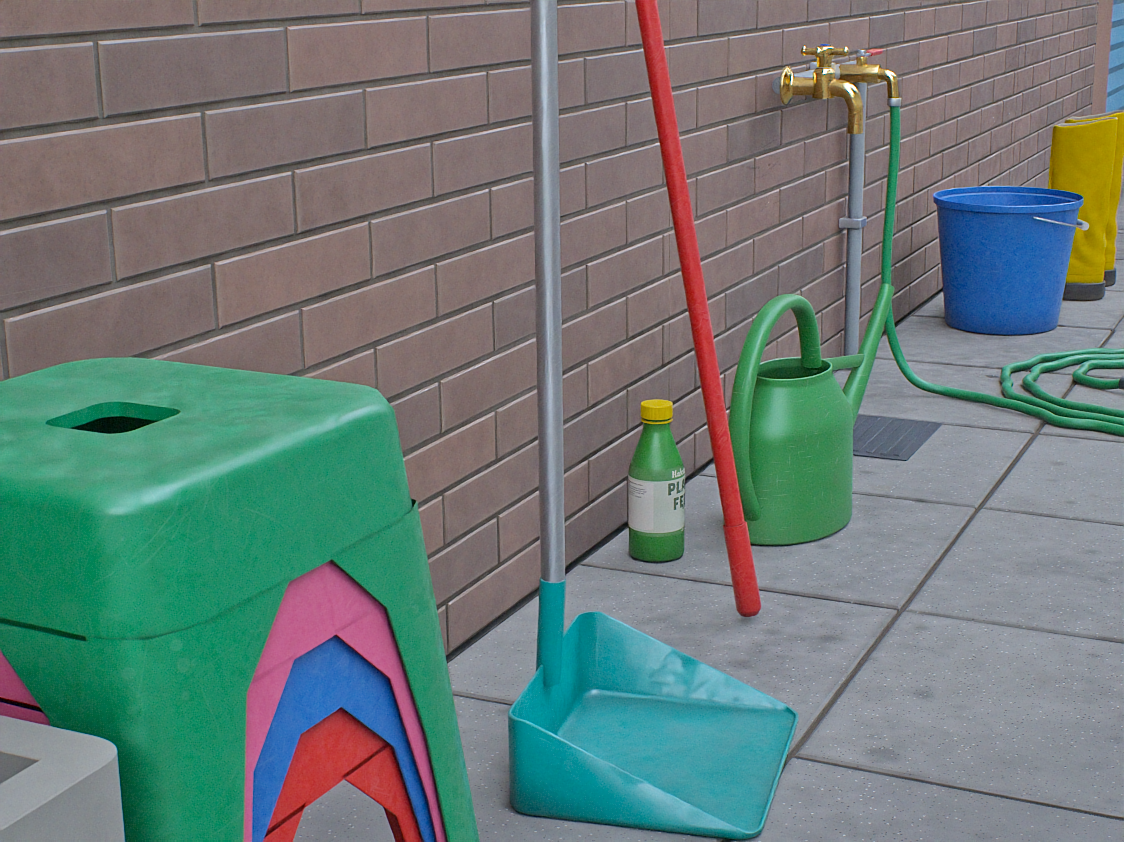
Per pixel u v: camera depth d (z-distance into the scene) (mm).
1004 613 1930
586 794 1465
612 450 2178
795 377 2265
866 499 2332
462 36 1724
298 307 1513
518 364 1911
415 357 1702
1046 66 4605
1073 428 2653
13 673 888
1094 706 1689
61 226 1227
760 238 2617
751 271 2595
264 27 1427
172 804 863
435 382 1750
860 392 2353
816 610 1943
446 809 1077
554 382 1507
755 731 1637
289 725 949
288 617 940
